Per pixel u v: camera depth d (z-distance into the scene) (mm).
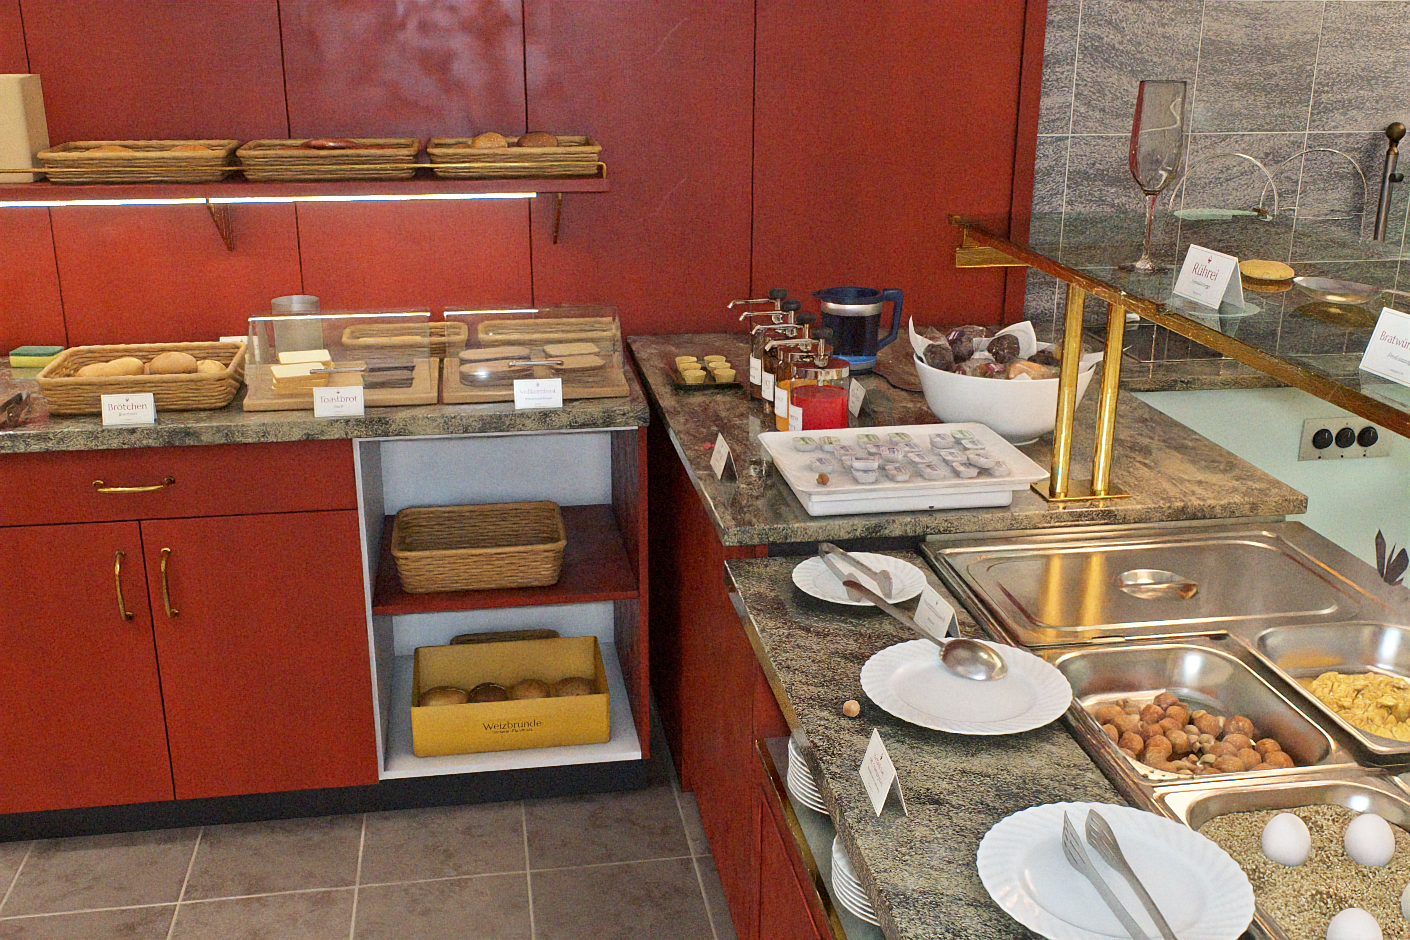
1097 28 3258
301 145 2931
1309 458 3093
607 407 2714
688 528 2784
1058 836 1383
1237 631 1807
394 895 2720
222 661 2776
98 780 2812
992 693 1678
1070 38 3255
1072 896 1296
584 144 3114
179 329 3137
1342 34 3357
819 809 1947
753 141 3213
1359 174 3477
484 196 2923
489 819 2974
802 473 2181
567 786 3056
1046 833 1382
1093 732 1590
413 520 3091
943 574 2027
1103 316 3486
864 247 3332
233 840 2896
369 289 3177
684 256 3269
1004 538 2160
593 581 2953
